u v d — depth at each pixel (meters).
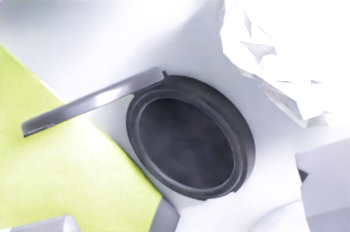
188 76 0.437
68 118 0.386
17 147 0.525
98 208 0.518
